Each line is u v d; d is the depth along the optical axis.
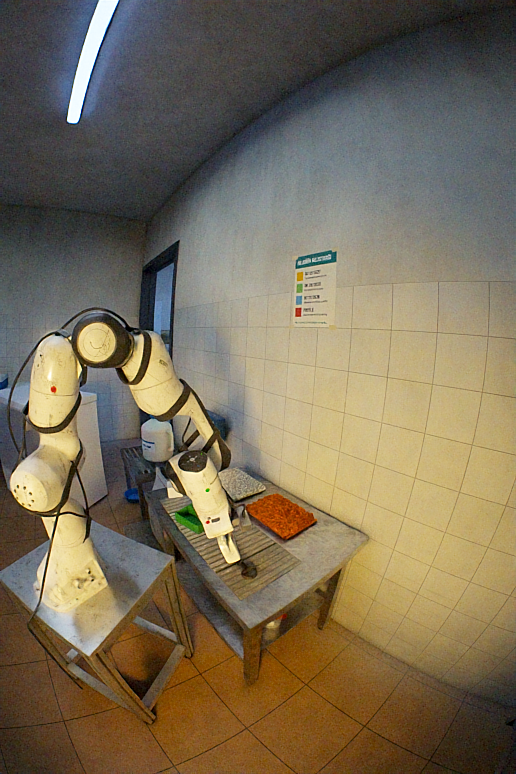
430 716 0.342
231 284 1.448
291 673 0.659
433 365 0.692
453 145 0.537
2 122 0.726
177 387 0.573
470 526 0.577
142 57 0.669
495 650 0.390
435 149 0.585
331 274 0.951
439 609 0.594
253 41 0.653
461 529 0.597
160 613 0.910
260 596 0.575
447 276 0.639
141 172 1.773
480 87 0.395
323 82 0.848
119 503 1.757
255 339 1.303
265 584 0.618
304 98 0.949
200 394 1.767
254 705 0.507
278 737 0.369
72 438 0.486
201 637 0.817
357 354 0.889
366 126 0.748
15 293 1.987
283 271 1.140
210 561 0.693
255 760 0.272
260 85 0.953
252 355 1.325
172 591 0.631
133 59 0.667
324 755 0.281
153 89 0.910
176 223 2.098
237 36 0.621
